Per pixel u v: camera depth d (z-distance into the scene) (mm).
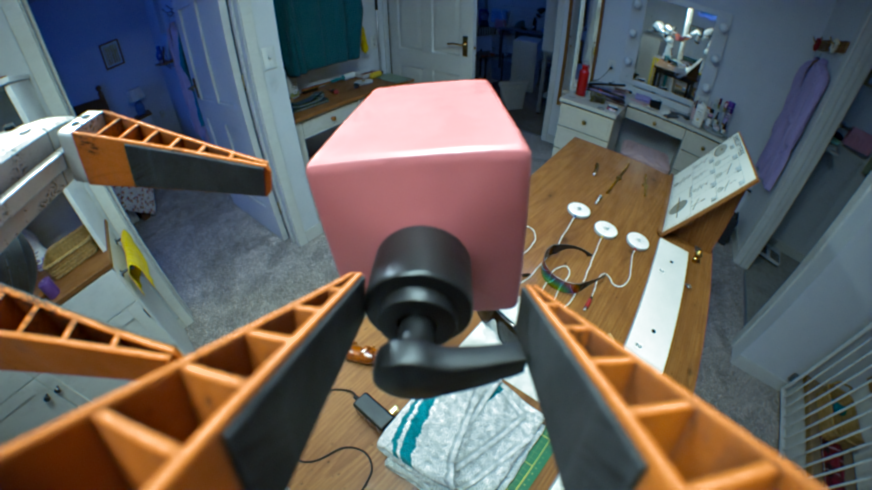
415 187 107
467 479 346
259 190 131
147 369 64
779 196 1361
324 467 399
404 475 377
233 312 1643
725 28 1390
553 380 63
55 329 58
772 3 1133
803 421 812
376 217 113
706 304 576
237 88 1379
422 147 105
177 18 1409
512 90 3682
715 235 660
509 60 6098
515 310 607
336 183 110
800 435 787
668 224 748
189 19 1348
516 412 414
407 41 2345
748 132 1710
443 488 337
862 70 718
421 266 93
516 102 3777
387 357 79
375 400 443
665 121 1880
